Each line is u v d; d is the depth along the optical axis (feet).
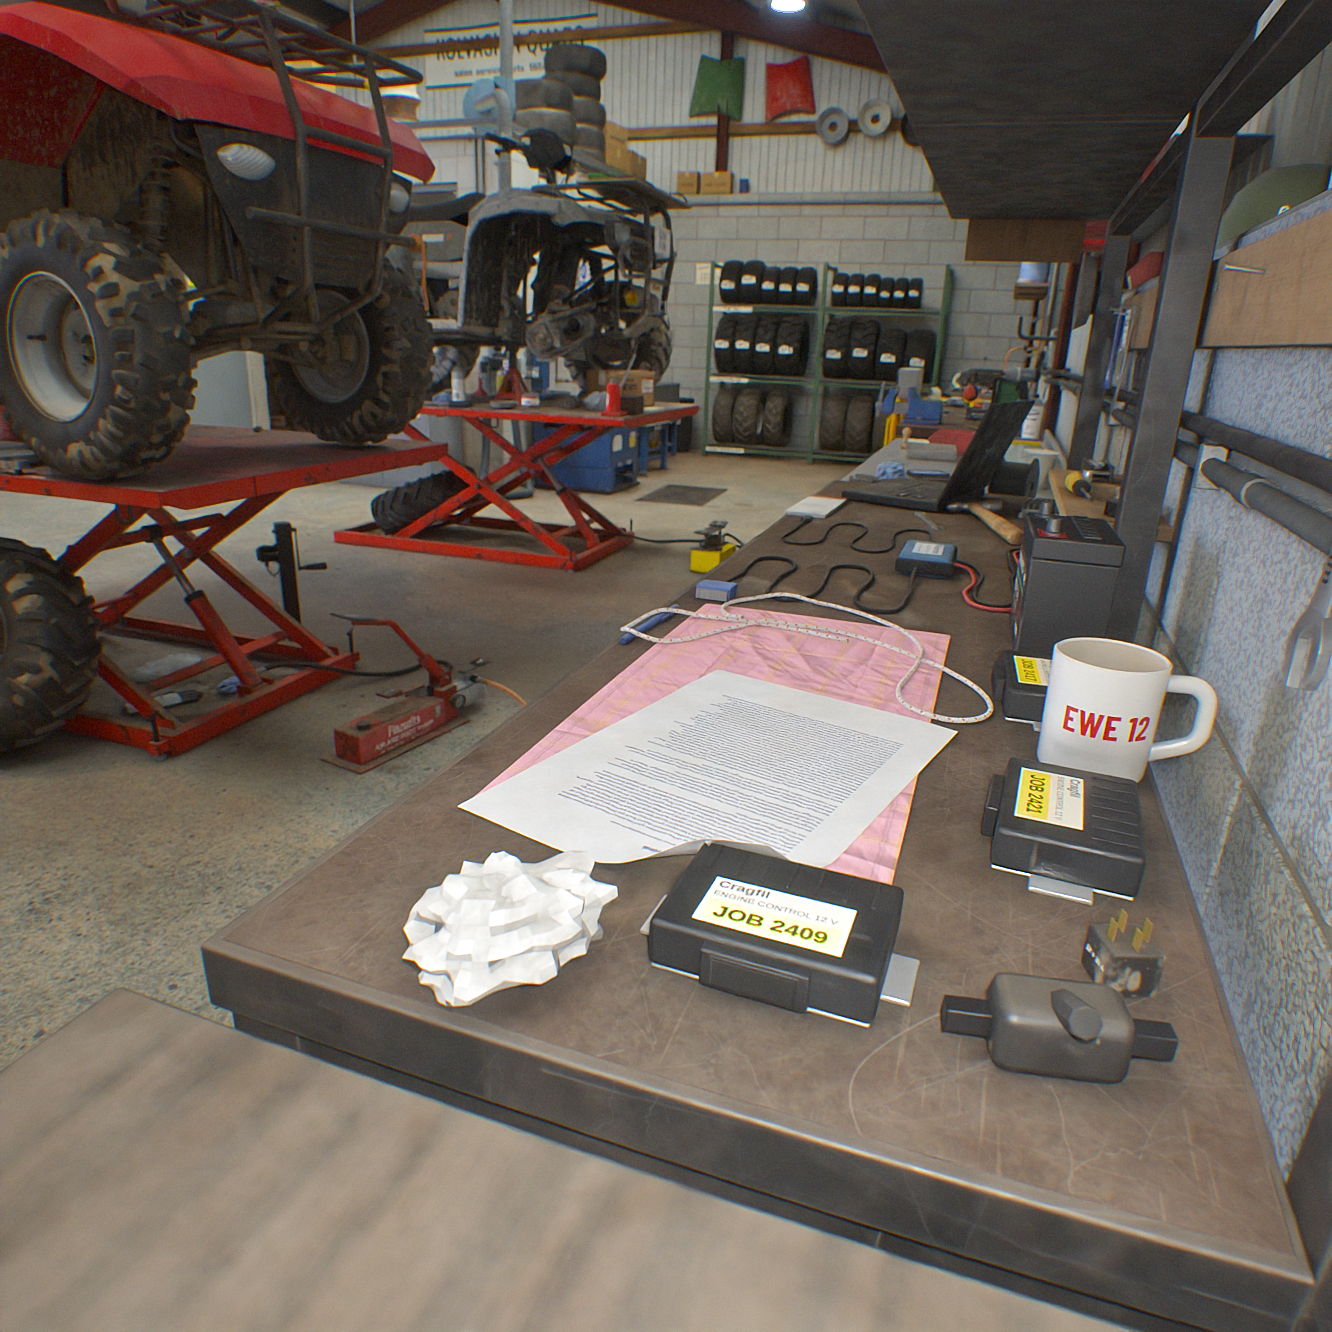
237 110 6.521
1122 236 5.713
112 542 9.265
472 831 1.900
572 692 2.656
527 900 1.413
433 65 33.969
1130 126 3.372
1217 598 2.827
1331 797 1.757
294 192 7.036
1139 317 4.988
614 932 1.594
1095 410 6.078
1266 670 2.263
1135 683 2.068
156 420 6.837
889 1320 0.929
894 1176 1.164
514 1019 1.381
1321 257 2.065
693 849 1.744
